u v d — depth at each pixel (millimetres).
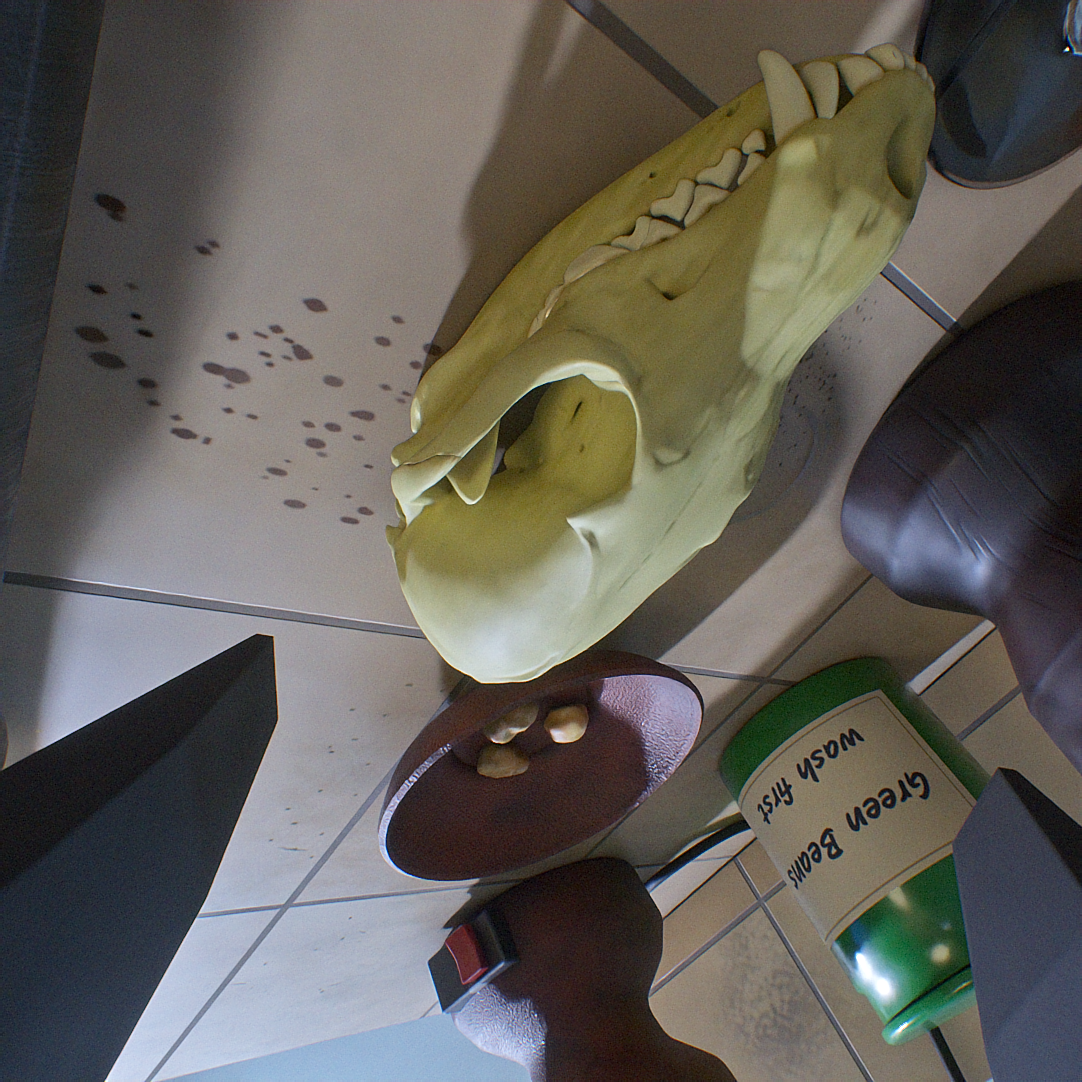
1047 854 59
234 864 276
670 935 522
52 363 142
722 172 135
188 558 182
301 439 174
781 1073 452
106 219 131
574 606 156
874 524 260
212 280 144
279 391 164
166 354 149
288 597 203
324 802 273
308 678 227
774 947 470
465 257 161
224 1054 384
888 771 329
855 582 322
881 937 308
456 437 140
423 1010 459
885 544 259
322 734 247
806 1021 448
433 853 276
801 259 122
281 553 193
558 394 158
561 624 160
